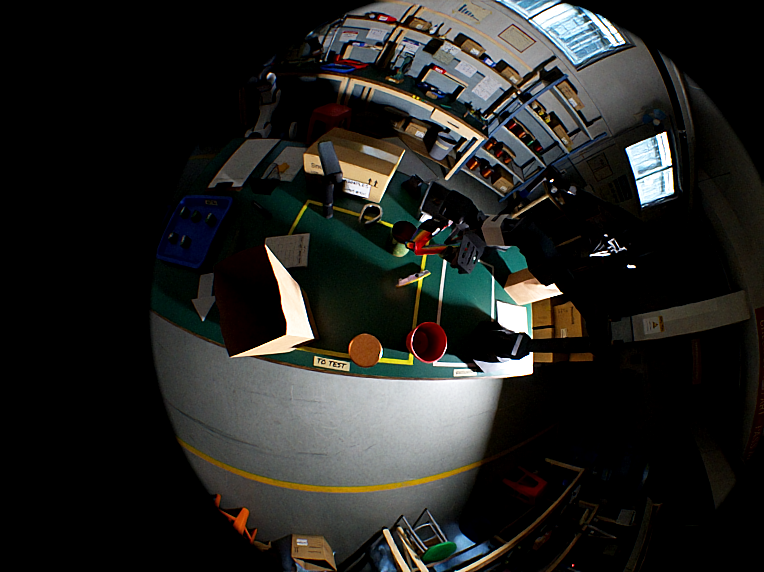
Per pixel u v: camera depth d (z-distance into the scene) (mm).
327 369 349
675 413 2231
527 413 1885
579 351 413
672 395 2517
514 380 1831
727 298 589
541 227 3107
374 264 478
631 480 2292
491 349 603
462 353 613
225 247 164
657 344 3341
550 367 2351
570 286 287
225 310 88
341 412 833
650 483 1754
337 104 565
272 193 261
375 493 748
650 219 2211
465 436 1335
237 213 179
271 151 215
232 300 108
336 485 611
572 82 649
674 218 1844
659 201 1747
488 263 783
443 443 1201
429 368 529
